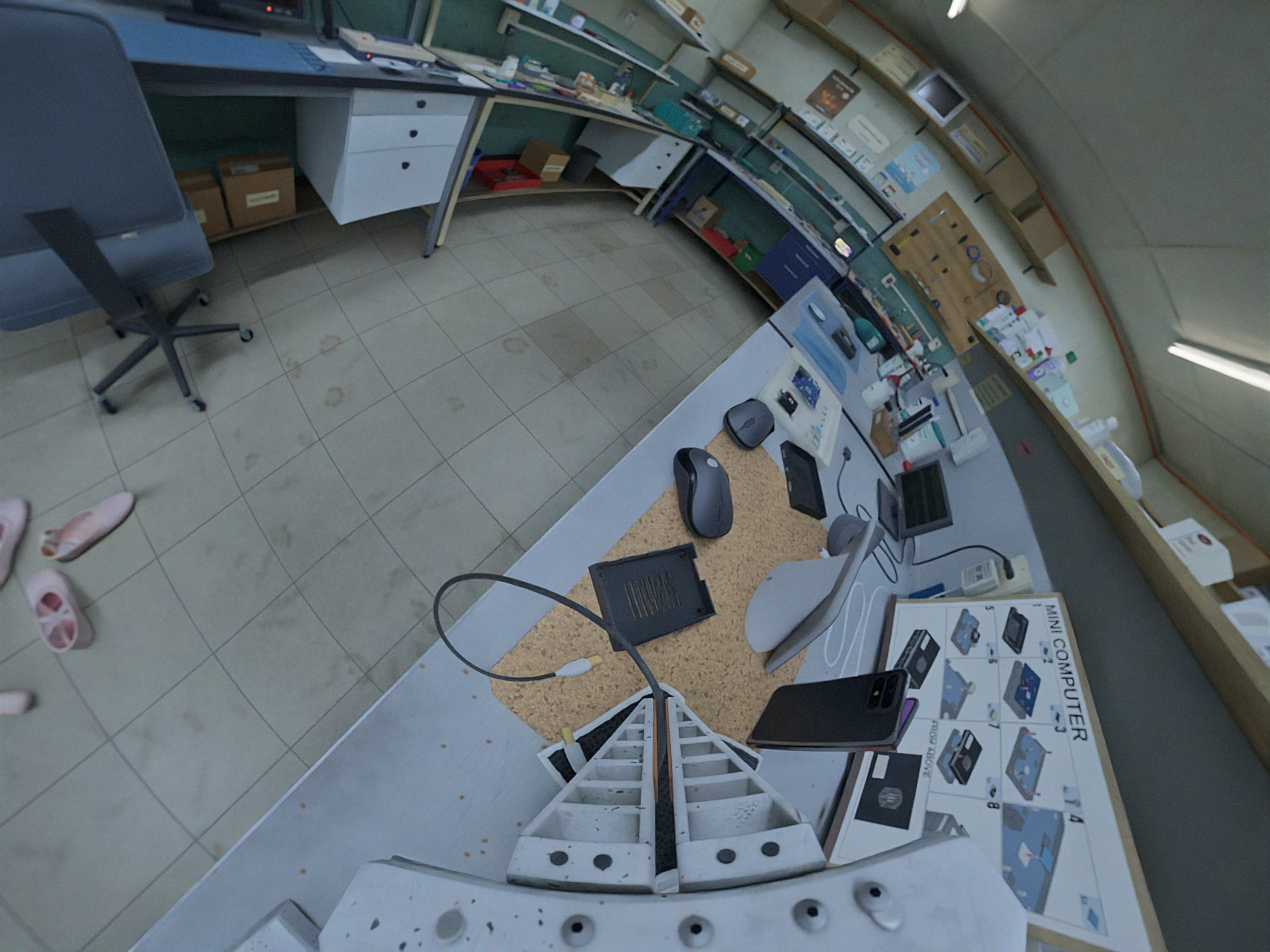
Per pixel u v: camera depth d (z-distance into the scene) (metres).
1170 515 1.191
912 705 0.219
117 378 0.418
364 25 0.590
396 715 0.174
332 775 0.128
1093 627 0.264
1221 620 0.110
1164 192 0.572
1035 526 0.467
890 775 0.291
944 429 0.988
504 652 0.239
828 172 2.186
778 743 0.262
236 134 0.569
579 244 1.977
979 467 0.730
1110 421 0.458
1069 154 0.916
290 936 0.063
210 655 0.440
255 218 0.737
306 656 0.594
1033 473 0.544
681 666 0.303
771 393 0.602
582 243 1.999
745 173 2.173
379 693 0.664
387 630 0.757
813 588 0.331
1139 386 1.395
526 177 1.784
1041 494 0.494
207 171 0.539
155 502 0.464
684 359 1.953
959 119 1.385
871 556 0.577
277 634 0.570
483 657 0.229
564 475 1.274
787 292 2.444
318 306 0.969
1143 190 0.656
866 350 1.247
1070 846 0.126
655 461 0.401
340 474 0.848
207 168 0.541
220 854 0.267
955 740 0.280
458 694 0.205
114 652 0.304
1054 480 0.478
